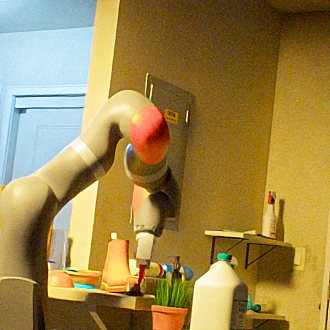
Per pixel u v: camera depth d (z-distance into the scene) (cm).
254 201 453.7
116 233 352.5
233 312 261.6
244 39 439.1
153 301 284.8
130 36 356.5
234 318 261.9
